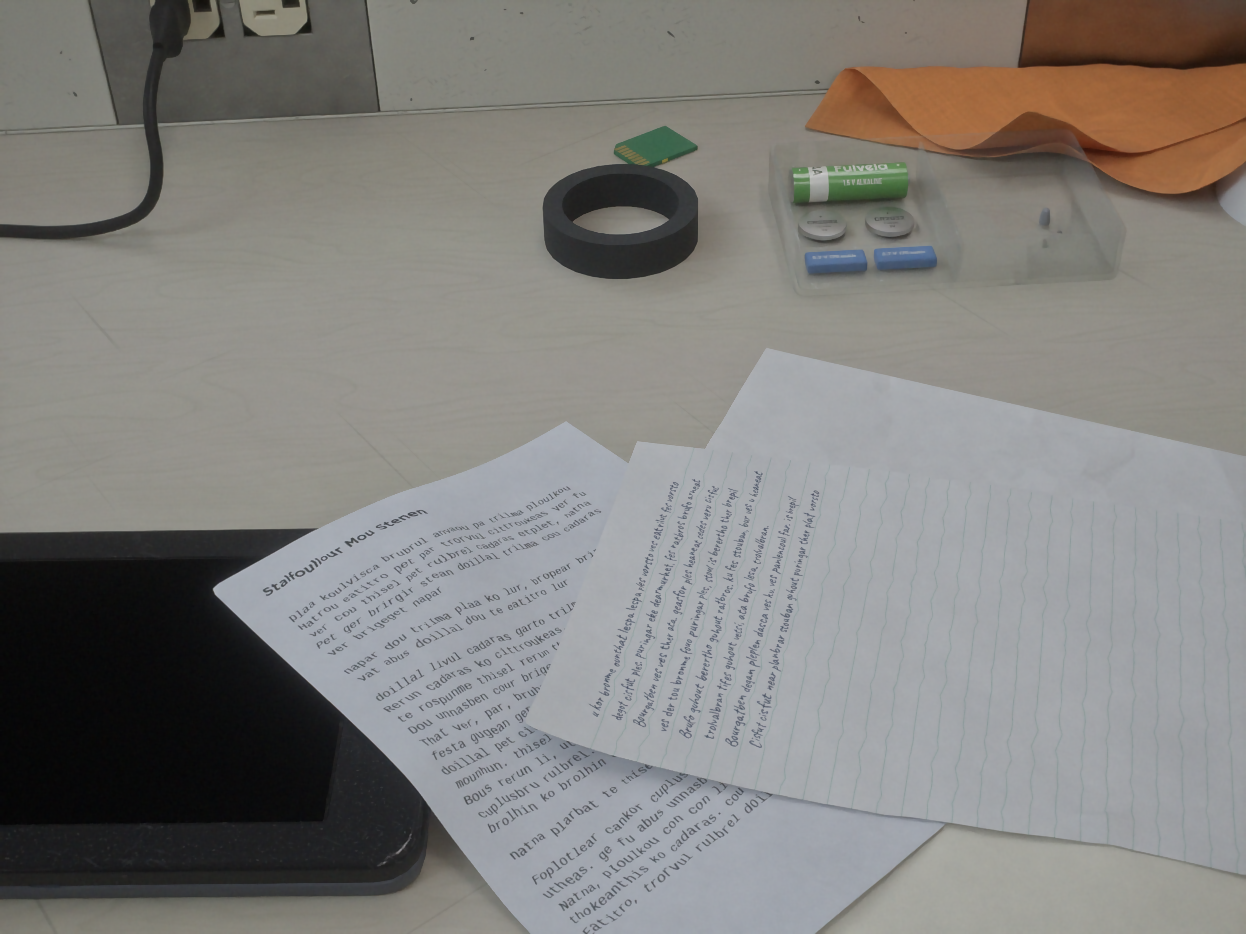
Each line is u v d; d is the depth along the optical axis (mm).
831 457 591
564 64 780
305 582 528
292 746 478
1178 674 507
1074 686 505
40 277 691
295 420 615
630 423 610
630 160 749
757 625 526
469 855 456
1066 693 503
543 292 675
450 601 522
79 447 606
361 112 789
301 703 490
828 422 606
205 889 452
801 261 689
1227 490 574
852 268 677
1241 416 606
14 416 620
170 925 450
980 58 792
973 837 463
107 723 486
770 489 578
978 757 483
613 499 577
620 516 569
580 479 585
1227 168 702
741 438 600
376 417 615
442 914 450
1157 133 759
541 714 491
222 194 739
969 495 571
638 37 773
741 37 777
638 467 589
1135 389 619
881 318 657
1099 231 702
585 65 781
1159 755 484
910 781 478
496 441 603
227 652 506
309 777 469
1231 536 555
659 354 642
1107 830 458
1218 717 494
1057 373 627
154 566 536
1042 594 535
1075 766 481
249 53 766
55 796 466
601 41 773
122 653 507
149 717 487
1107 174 737
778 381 626
